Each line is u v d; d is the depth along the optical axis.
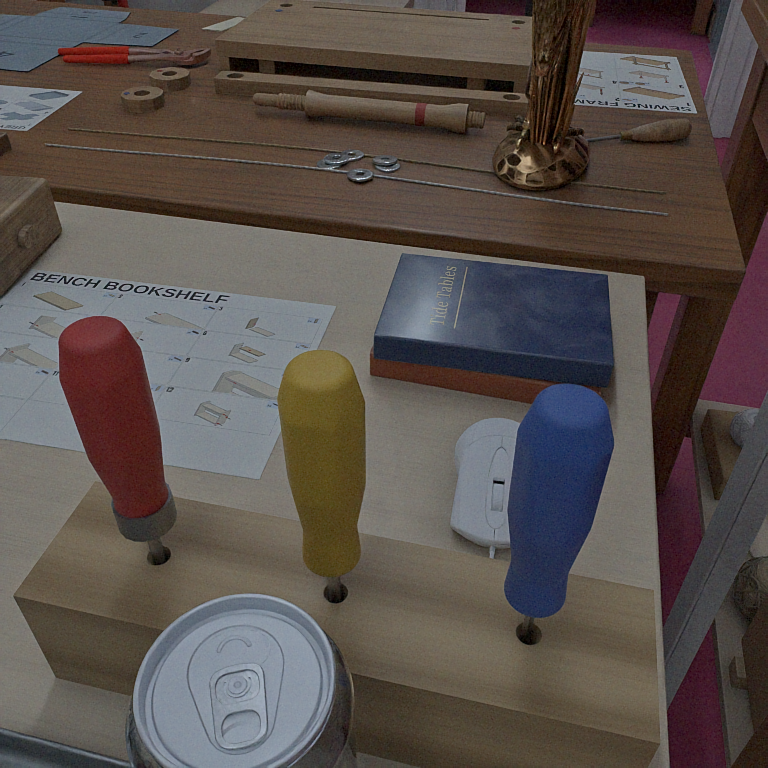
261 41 1.053
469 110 0.967
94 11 1.322
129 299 0.634
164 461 0.491
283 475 0.483
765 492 0.604
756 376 1.770
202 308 0.625
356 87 0.983
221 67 1.082
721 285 0.695
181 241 0.711
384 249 0.703
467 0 4.434
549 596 0.288
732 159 1.065
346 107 0.924
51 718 0.360
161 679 0.215
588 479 0.244
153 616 0.324
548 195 0.792
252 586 0.336
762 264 2.161
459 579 0.340
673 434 1.385
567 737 0.297
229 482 0.478
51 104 0.979
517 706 0.295
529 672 0.306
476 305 0.559
